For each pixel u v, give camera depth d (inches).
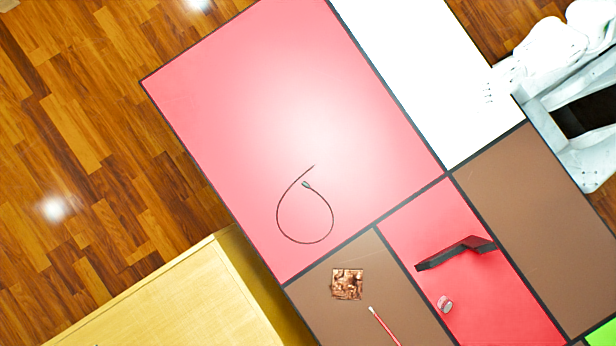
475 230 57.90
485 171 58.02
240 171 58.32
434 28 58.41
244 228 58.18
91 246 90.50
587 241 57.75
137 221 90.50
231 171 58.33
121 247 90.44
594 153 75.07
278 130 58.37
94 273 90.39
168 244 90.36
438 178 58.06
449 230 57.93
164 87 58.61
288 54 58.53
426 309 57.78
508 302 57.70
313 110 58.37
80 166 90.80
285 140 58.34
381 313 57.82
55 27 91.34
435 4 58.46
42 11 91.42
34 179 90.84
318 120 58.34
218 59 58.61
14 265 90.57
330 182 58.18
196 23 91.10
